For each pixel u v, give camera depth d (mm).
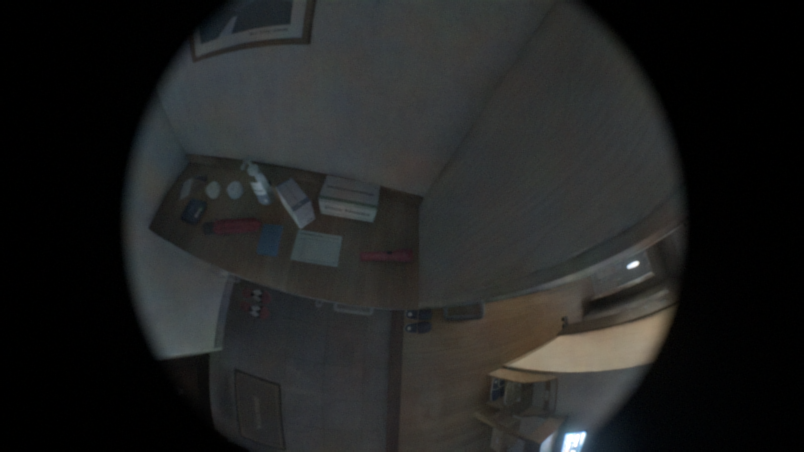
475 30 170
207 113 231
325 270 432
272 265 377
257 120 322
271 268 372
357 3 130
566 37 77
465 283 296
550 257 147
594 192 101
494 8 118
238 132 336
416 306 468
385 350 1040
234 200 403
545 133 165
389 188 596
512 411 666
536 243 171
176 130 202
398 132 407
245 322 748
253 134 358
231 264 319
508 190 235
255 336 735
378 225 563
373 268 485
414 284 502
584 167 112
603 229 89
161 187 205
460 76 265
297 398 617
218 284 660
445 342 1201
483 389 1015
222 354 520
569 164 132
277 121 342
